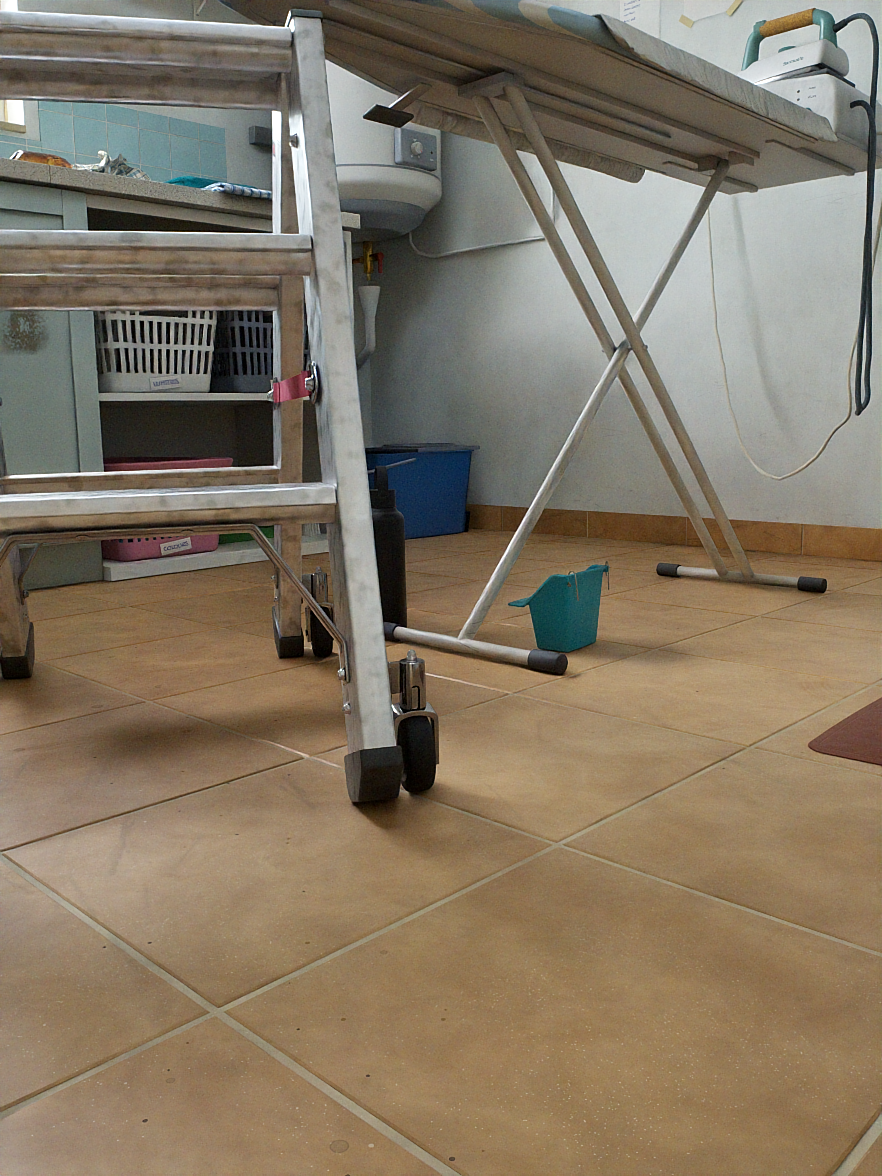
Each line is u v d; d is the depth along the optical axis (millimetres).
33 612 1952
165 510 883
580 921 706
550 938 683
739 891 744
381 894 753
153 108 2871
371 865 803
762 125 1723
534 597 1530
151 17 2834
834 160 1992
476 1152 481
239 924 711
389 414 3520
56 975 645
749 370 2561
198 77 1134
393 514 1656
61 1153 483
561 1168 468
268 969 650
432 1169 470
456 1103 517
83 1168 472
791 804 909
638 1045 562
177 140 2929
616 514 2898
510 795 948
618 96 1559
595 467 2938
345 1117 508
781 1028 573
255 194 2388
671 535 2778
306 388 984
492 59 1364
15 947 681
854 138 1922
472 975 639
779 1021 580
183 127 2938
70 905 746
